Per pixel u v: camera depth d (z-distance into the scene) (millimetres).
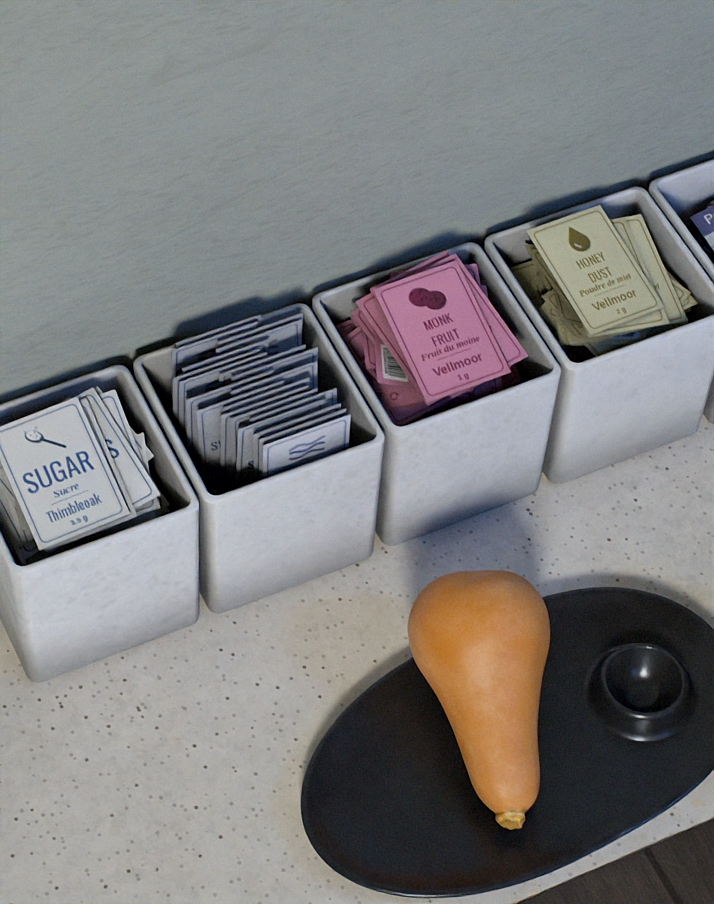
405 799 1148
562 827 1140
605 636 1205
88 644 1175
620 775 1159
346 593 1222
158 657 1196
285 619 1211
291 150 1132
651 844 1144
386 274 1216
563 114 1204
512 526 1250
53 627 1149
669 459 1279
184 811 1146
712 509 1261
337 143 1143
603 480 1269
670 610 1209
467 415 1171
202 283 1177
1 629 1202
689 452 1282
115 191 1099
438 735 1169
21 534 1139
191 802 1149
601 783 1156
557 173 1239
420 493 1208
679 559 1241
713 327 1210
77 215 1099
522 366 1220
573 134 1220
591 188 1262
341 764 1154
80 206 1096
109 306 1159
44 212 1088
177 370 1175
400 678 1181
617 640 1204
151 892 1120
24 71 1016
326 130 1132
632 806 1145
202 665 1194
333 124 1131
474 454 1202
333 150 1145
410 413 1182
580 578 1232
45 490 1125
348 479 1165
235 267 1179
